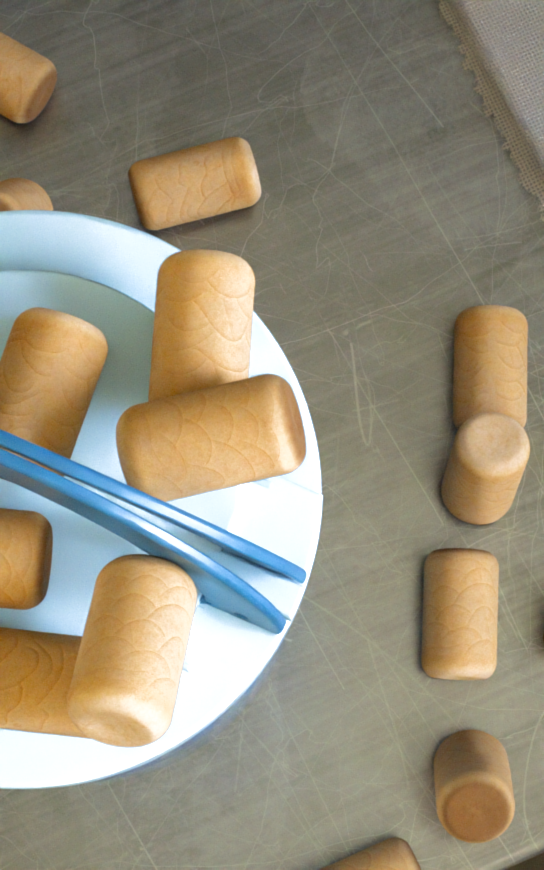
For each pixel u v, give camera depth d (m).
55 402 0.470
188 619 0.453
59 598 0.483
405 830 0.637
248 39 0.677
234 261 0.478
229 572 0.455
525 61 0.667
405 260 0.666
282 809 0.637
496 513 0.638
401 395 0.659
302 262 0.665
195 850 0.635
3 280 0.495
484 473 0.615
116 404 0.491
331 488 0.654
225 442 0.450
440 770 0.616
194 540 0.486
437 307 0.663
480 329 0.640
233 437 0.450
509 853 0.636
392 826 0.637
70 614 0.483
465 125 0.673
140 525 0.440
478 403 0.637
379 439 0.656
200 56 0.676
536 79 0.666
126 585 0.449
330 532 0.651
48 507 0.487
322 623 0.647
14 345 0.474
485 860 0.635
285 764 0.639
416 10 0.679
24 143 0.671
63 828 0.636
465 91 0.675
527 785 0.639
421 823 0.637
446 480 0.637
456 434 0.622
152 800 0.637
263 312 0.663
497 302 0.664
